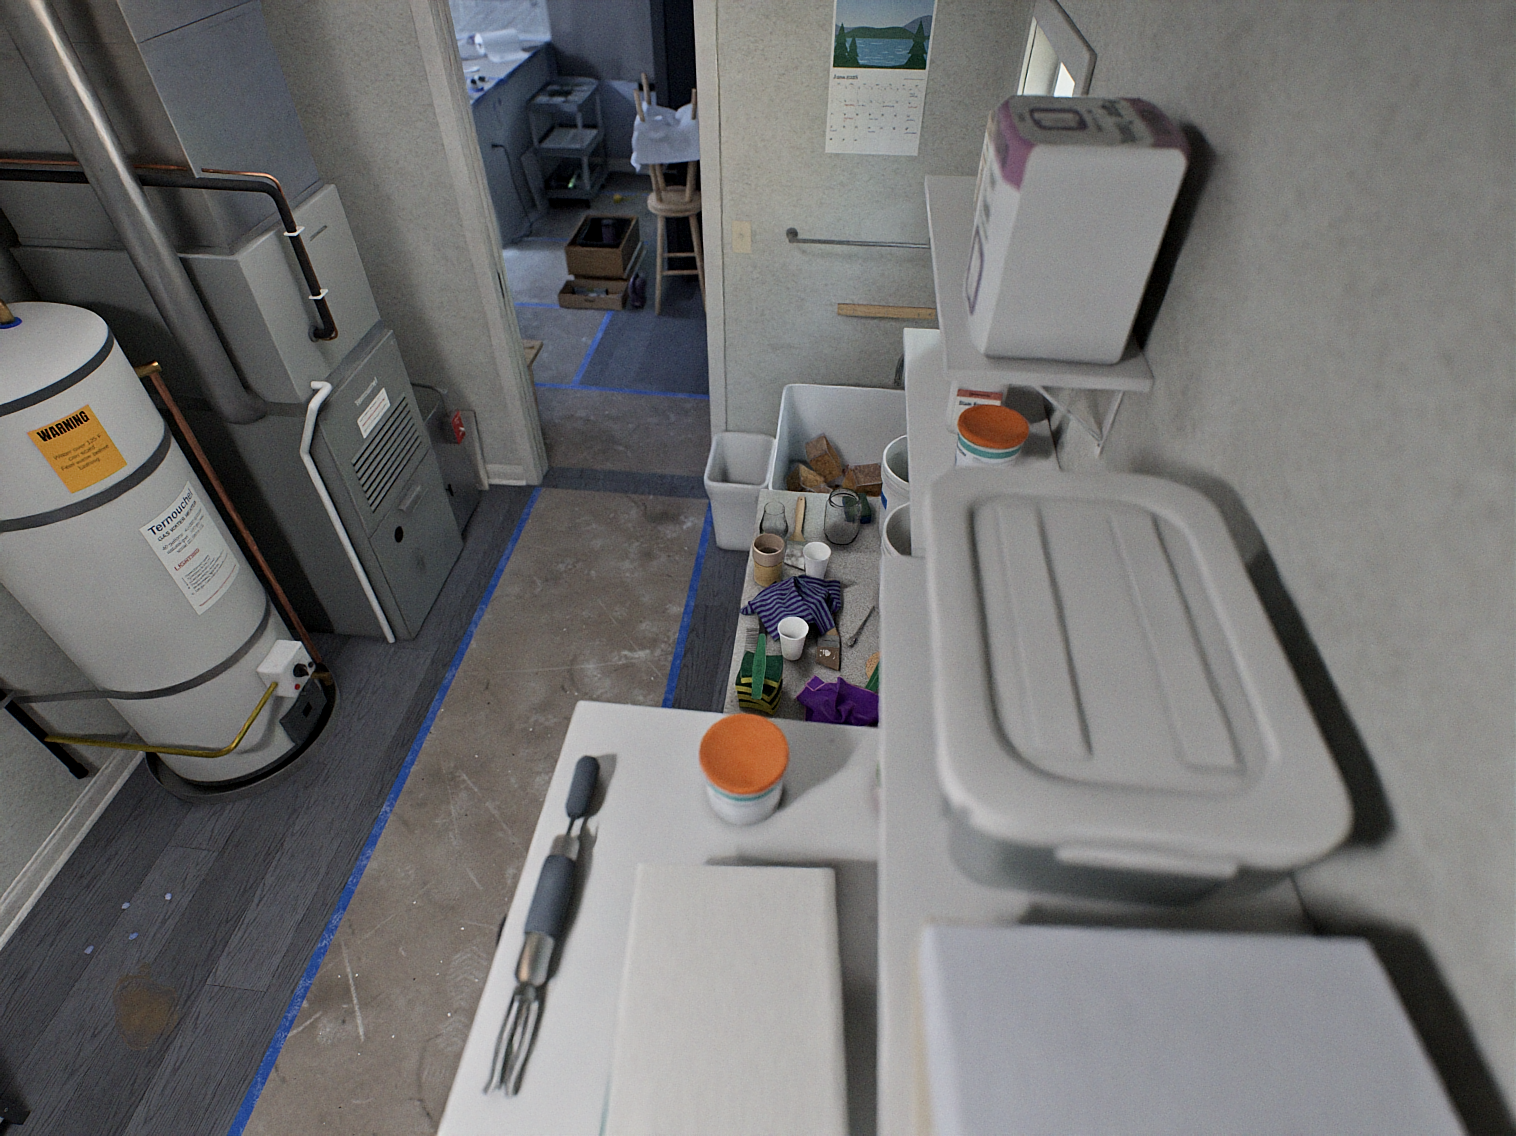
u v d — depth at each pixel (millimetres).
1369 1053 492
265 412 2448
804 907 949
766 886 968
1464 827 544
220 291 2187
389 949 2336
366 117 2795
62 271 2202
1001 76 2484
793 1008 871
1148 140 977
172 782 2722
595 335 4846
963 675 669
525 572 3425
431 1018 2207
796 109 2622
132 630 2182
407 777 2734
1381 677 634
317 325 2460
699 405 4312
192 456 2620
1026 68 2108
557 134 6110
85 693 2331
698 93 2609
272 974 2291
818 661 1894
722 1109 807
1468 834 541
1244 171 916
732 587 3358
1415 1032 573
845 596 2054
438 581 3313
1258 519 830
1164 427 1080
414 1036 2176
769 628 1948
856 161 2709
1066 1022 505
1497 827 519
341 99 2764
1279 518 792
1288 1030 501
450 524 3381
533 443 3709
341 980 2277
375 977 2283
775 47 2510
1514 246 540
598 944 1036
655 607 3279
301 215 2349
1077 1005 512
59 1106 2068
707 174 2778
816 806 1171
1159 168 960
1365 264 692
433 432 3236
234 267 2133
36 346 1857
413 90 2717
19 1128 2035
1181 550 784
